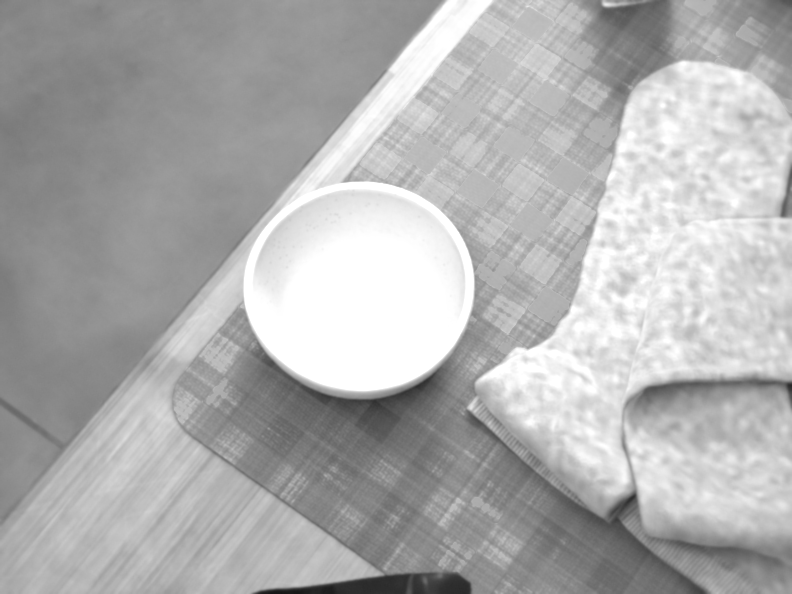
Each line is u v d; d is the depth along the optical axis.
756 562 0.856
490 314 0.918
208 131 2.009
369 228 0.912
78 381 1.875
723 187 0.944
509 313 0.918
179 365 0.905
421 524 0.868
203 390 0.897
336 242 0.915
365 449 0.885
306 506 0.871
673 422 0.878
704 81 0.974
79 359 1.886
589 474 0.847
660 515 0.837
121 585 0.855
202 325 0.915
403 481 0.877
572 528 0.868
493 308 0.919
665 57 0.987
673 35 0.994
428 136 0.963
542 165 0.956
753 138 0.958
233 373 0.902
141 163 1.990
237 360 0.905
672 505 0.839
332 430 0.889
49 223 1.956
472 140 0.963
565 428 0.859
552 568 0.859
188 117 2.017
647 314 0.892
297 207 0.884
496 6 1.001
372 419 0.892
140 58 2.051
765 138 0.957
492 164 0.956
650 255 0.927
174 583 0.855
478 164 0.956
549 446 0.859
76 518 0.869
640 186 0.944
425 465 0.881
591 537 0.866
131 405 0.895
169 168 1.988
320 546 0.864
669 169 0.946
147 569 0.858
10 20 2.071
